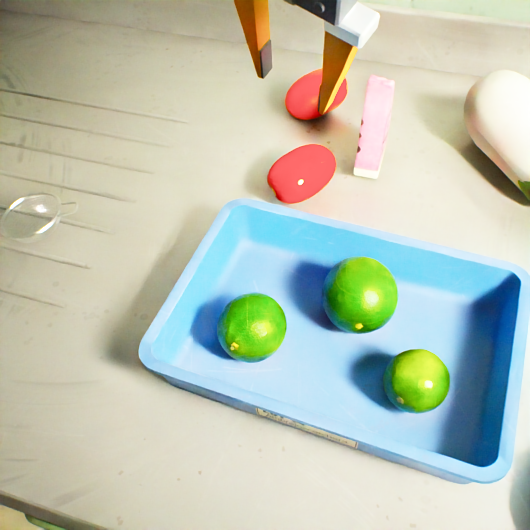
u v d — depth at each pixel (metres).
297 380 0.456
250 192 0.602
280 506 0.399
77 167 0.637
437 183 0.601
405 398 0.408
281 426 0.436
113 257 0.551
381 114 0.560
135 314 0.507
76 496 0.408
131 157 0.645
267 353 0.444
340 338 0.480
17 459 0.427
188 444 0.430
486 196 0.587
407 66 0.744
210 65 0.761
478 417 0.430
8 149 0.662
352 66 0.748
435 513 0.393
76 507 0.403
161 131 0.674
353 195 0.594
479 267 0.476
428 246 0.486
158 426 0.440
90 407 0.452
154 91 0.727
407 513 0.393
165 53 0.784
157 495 0.406
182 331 0.474
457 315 0.490
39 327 0.502
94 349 0.486
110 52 0.791
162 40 0.806
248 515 0.396
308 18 0.737
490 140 0.583
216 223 0.512
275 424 0.437
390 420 0.432
